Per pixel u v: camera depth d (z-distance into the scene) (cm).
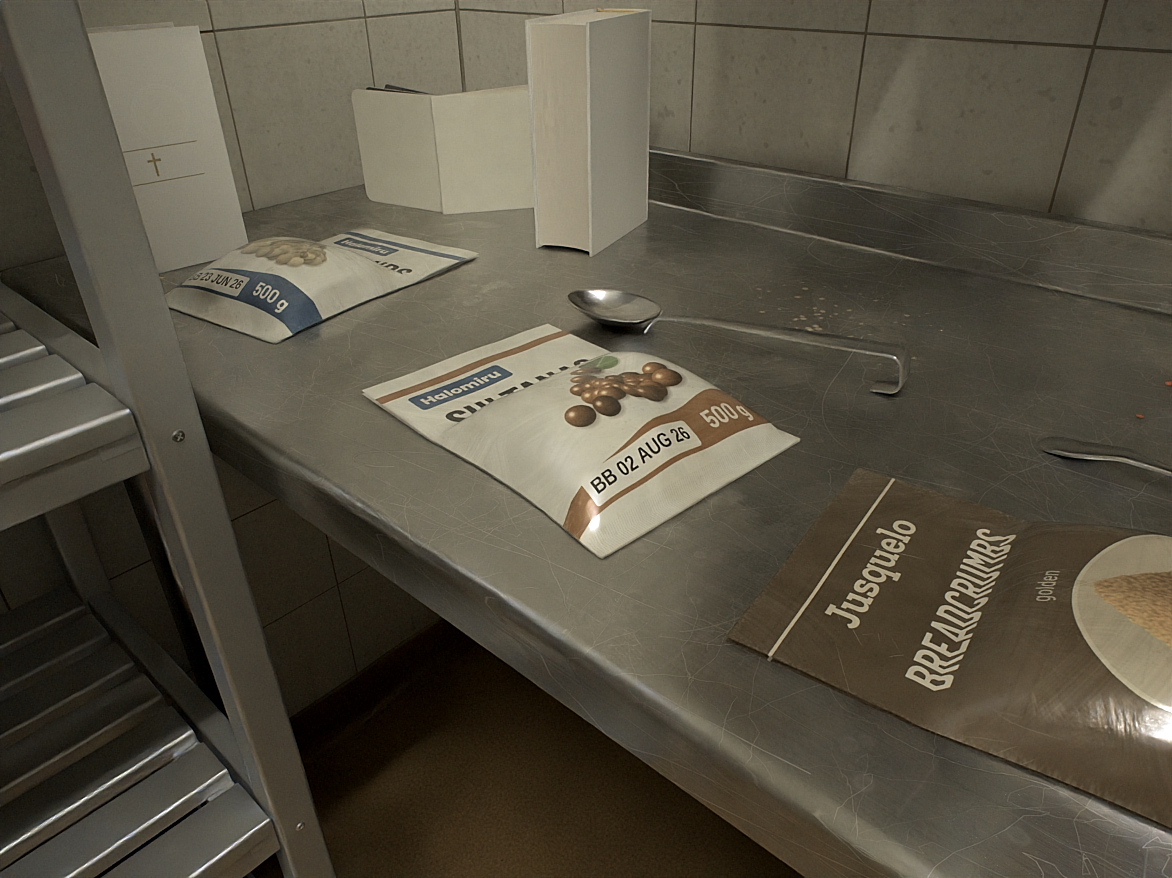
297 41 100.1
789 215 88.7
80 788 72.5
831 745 33.1
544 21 77.3
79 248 44.7
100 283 45.6
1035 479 48.8
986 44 73.7
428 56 114.0
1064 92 71.1
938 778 31.7
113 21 85.5
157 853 67.3
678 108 97.4
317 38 101.8
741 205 92.2
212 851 67.3
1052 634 33.9
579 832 128.3
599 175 81.1
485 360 62.7
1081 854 29.0
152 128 76.3
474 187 96.3
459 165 94.8
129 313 47.2
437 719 147.2
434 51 114.5
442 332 68.2
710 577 41.8
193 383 61.1
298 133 104.1
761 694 35.4
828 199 85.0
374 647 145.6
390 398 57.9
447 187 95.7
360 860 124.9
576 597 40.7
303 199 103.8
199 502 54.5
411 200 99.4
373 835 128.4
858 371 61.0
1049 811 30.5
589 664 37.4
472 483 49.3
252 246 75.6
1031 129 73.9
